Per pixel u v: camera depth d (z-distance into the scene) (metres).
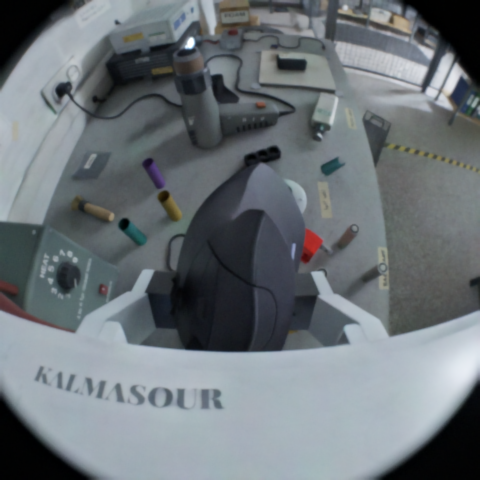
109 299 0.366
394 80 1.900
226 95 0.530
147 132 0.536
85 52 0.478
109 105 0.607
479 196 1.336
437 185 1.405
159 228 0.437
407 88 1.849
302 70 0.573
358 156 0.463
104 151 0.530
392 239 1.298
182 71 0.336
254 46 0.665
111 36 0.469
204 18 1.475
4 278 0.208
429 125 1.637
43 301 0.220
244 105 0.465
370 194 0.428
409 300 1.152
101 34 0.510
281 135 0.495
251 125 0.490
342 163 0.459
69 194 0.493
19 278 0.206
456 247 1.220
